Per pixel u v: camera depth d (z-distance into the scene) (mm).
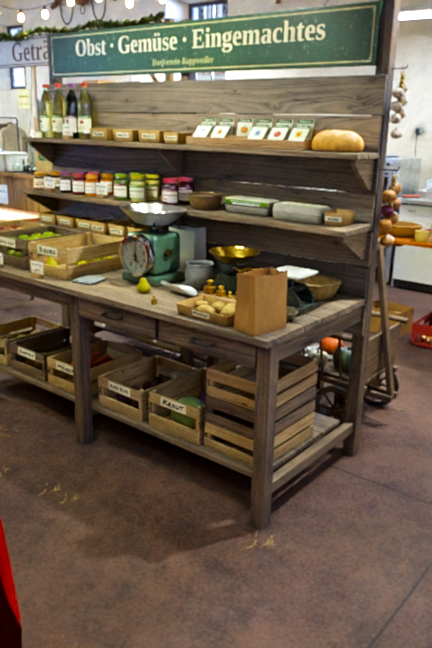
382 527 2564
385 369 3313
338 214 2659
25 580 2230
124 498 2724
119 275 3184
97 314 2872
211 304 2655
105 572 2277
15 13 10203
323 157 2611
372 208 2739
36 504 2669
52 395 3723
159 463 3008
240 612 2104
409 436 3319
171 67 3248
